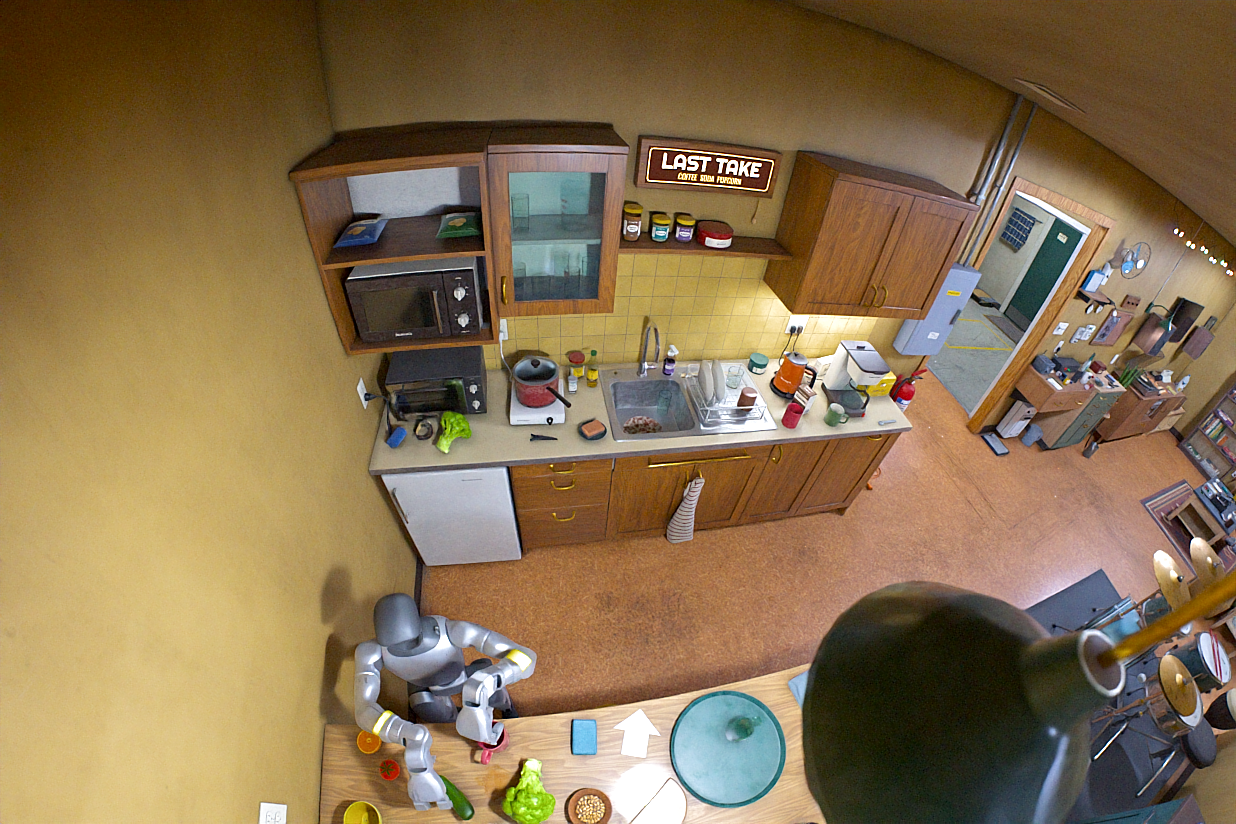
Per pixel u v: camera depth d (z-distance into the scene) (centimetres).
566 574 246.2
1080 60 60.4
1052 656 20.9
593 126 152.0
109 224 46.2
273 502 100.6
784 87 148.7
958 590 34.3
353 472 157.9
